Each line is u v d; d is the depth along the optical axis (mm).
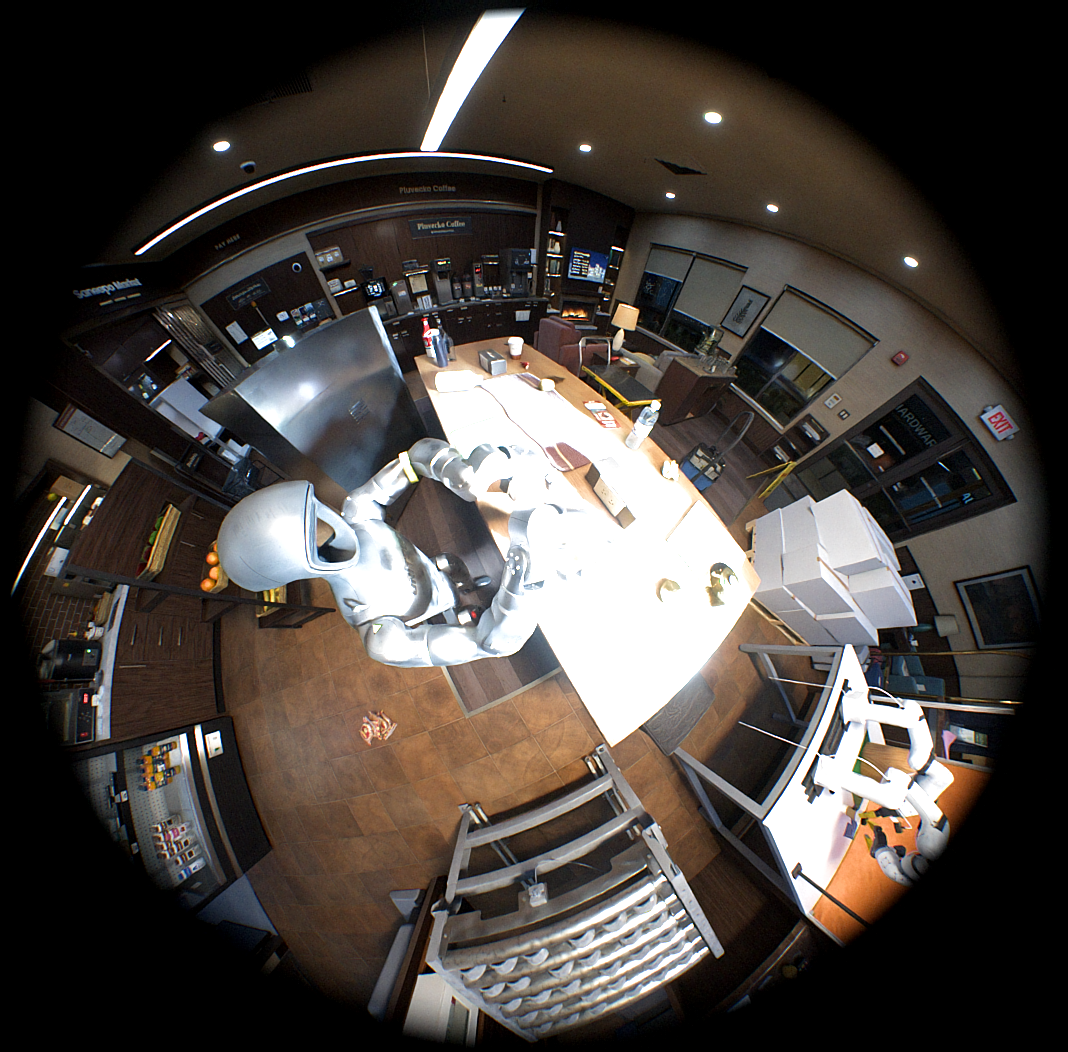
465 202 1107
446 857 494
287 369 428
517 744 920
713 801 633
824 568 720
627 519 522
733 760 765
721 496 1848
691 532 558
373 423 979
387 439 1136
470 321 2391
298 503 132
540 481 613
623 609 463
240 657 839
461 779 786
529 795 761
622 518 540
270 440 547
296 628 1025
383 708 936
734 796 337
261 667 860
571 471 637
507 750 899
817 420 1333
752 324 1443
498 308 2370
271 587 125
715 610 461
